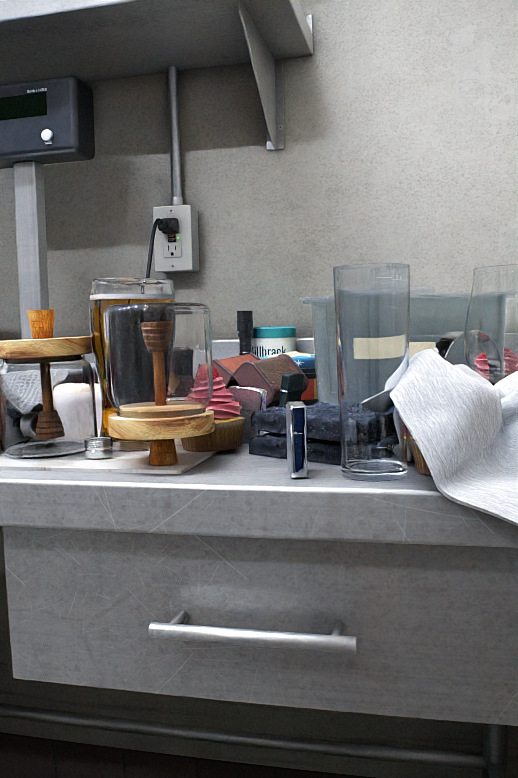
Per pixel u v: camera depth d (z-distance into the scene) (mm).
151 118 1278
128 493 543
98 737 1421
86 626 596
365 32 1181
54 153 1099
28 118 1097
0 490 568
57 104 1084
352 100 1196
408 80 1173
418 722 1268
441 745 1263
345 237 1220
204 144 1260
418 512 495
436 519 492
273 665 561
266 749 1340
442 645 529
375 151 1195
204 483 534
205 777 1375
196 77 1253
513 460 527
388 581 534
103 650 594
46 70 1230
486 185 1160
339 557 541
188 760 1380
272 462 613
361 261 1218
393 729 1280
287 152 1229
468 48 1147
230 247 1267
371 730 1290
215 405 654
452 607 525
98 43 1122
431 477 534
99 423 753
